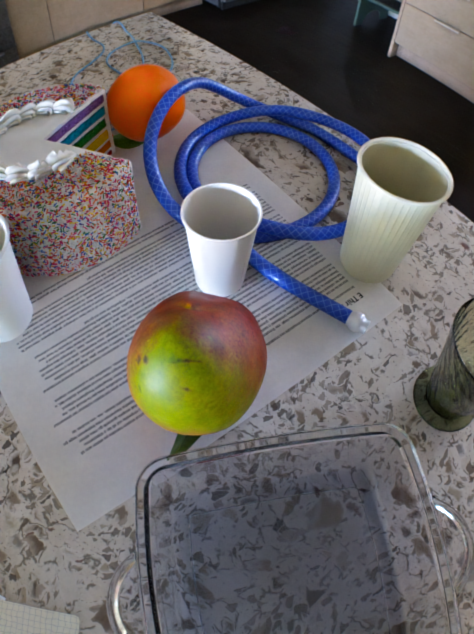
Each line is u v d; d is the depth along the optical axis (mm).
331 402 418
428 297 480
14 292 391
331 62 2375
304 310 465
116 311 455
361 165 379
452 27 2026
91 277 474
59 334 440
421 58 2373
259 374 336
